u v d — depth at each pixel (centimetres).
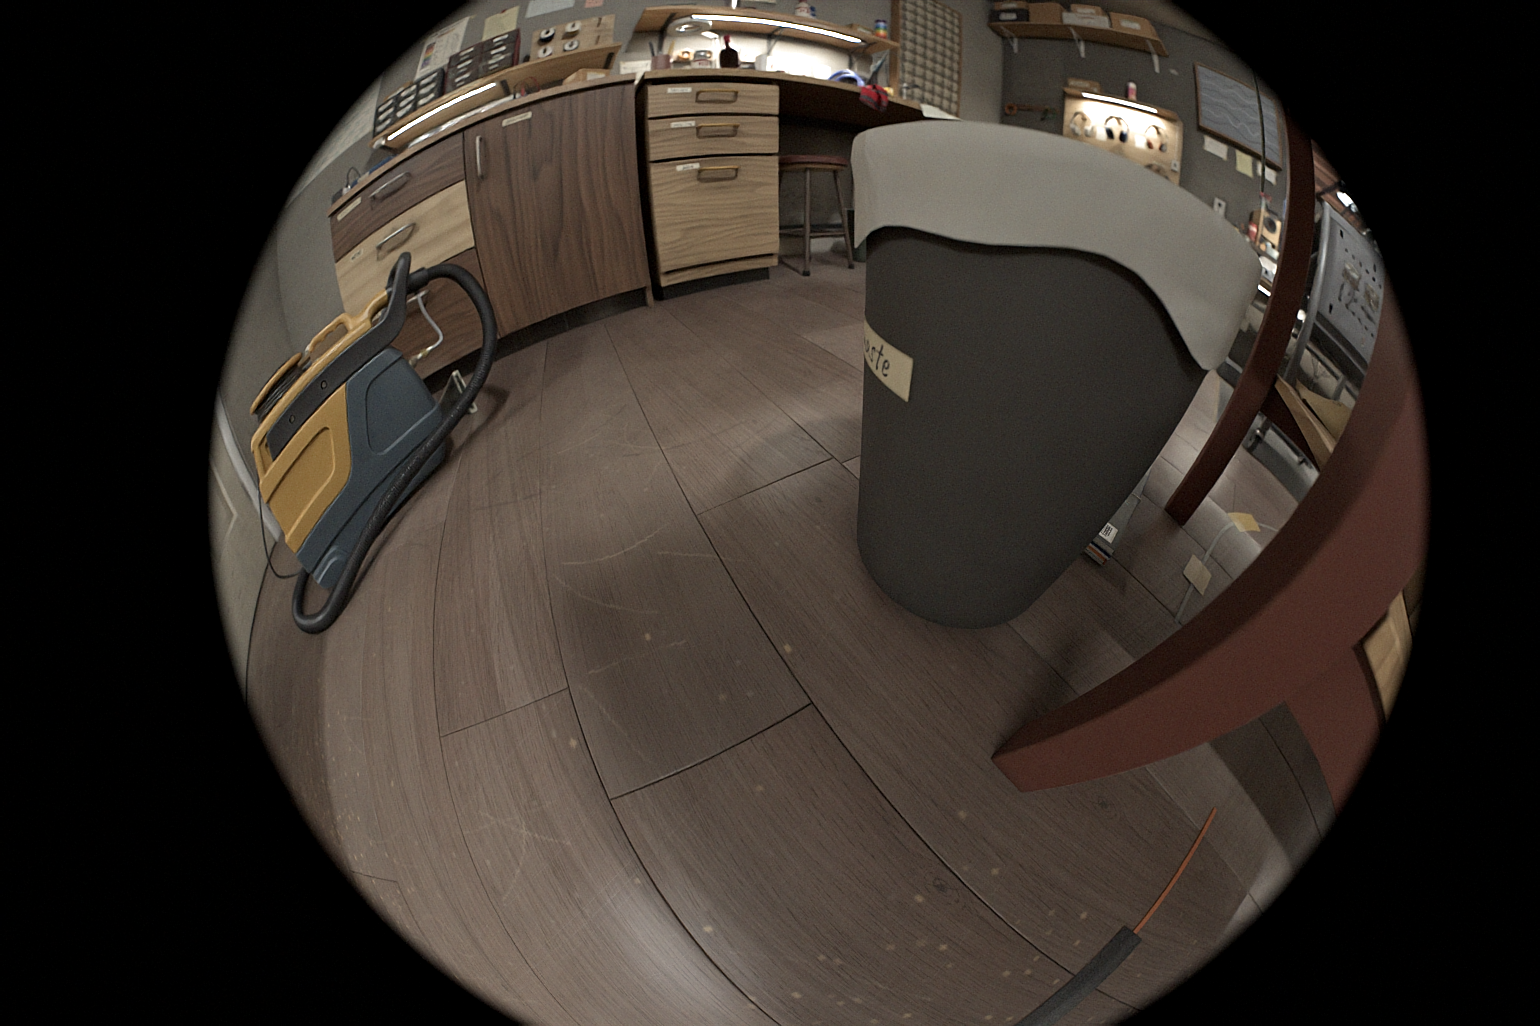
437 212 40.1
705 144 73.9
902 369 19.5
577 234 73.1
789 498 43.5
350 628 21.6
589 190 66.2
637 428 53.7
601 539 38.3
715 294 109.4
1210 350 9.5
